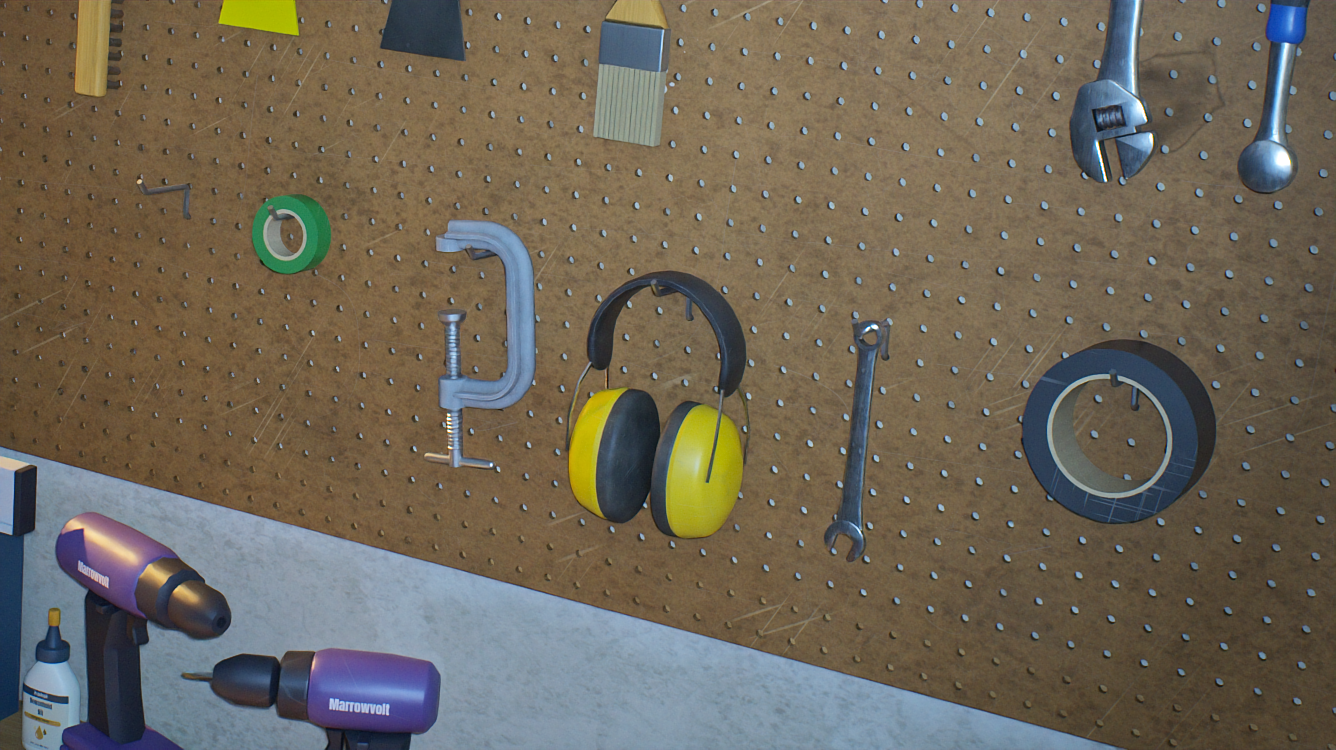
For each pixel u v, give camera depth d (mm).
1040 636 1752
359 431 2024
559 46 1887
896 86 1756
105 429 2163
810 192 1799
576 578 1938
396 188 1977
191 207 2082
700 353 1859
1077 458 1692
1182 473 1625
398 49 1932
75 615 2237
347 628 2087
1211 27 1640
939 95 1740
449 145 1947
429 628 2045
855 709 1860
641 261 1875
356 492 2033
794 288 1814
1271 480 1657
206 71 2057
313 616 2103
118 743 2033
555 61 1895
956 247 1748
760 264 1854
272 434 2069
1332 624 1649
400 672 1910
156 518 2176
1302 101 1617
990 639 1771
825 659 1839
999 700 1774
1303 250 1628
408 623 2055
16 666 2238
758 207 1821
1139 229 1681
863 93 1769
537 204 1914
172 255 2098
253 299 2061
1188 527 1689
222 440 2096
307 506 2060
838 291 1797
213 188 2071
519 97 1910
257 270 2056
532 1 1894
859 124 1773
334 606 2091
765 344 1832
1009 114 1717
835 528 1772
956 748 1823
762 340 1832
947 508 1775
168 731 2199
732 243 1835
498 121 1922
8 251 2189
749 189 1823
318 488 2052
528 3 1896
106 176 2124
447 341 1923
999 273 1739
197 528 2154
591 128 1882
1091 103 1639
